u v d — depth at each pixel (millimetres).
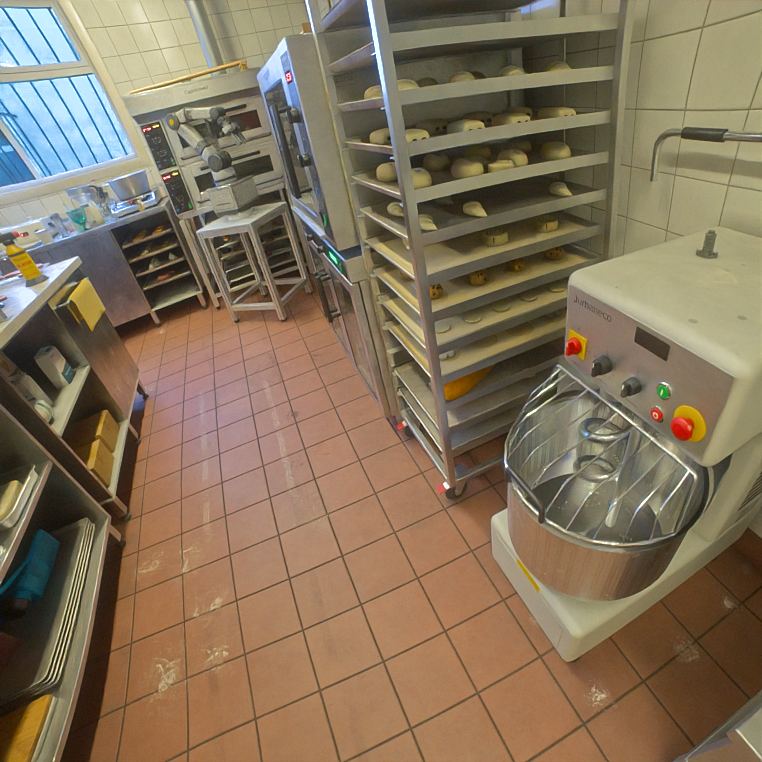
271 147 2792
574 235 1094
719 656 963
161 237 3365
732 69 741
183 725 1027
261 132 2709
